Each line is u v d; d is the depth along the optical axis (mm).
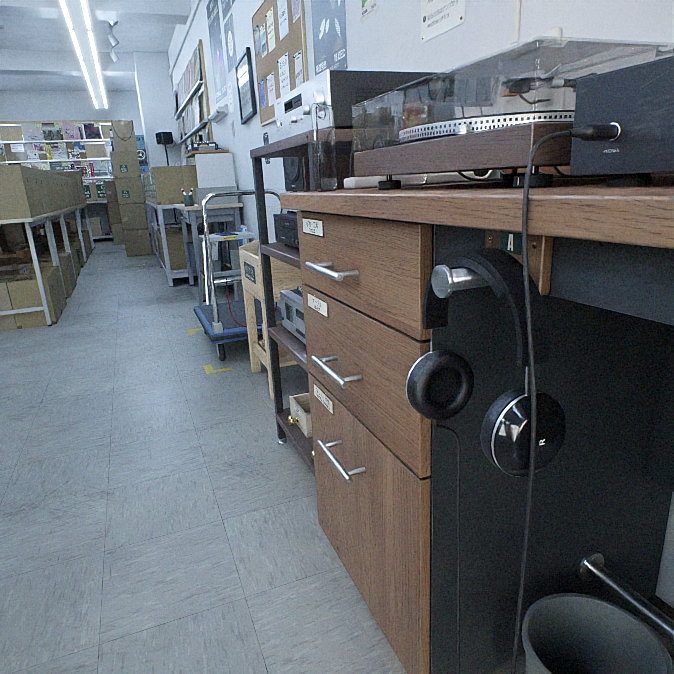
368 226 738
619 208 324
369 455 874
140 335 3274
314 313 1035
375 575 938
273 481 1586
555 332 727
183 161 6902
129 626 1086
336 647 1010
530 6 1082
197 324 3463
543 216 384
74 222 9464
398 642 882
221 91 4152
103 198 9492
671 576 978
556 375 750
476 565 794
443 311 551
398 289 682
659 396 840
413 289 645
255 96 3220
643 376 821
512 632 870
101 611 1129
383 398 782
